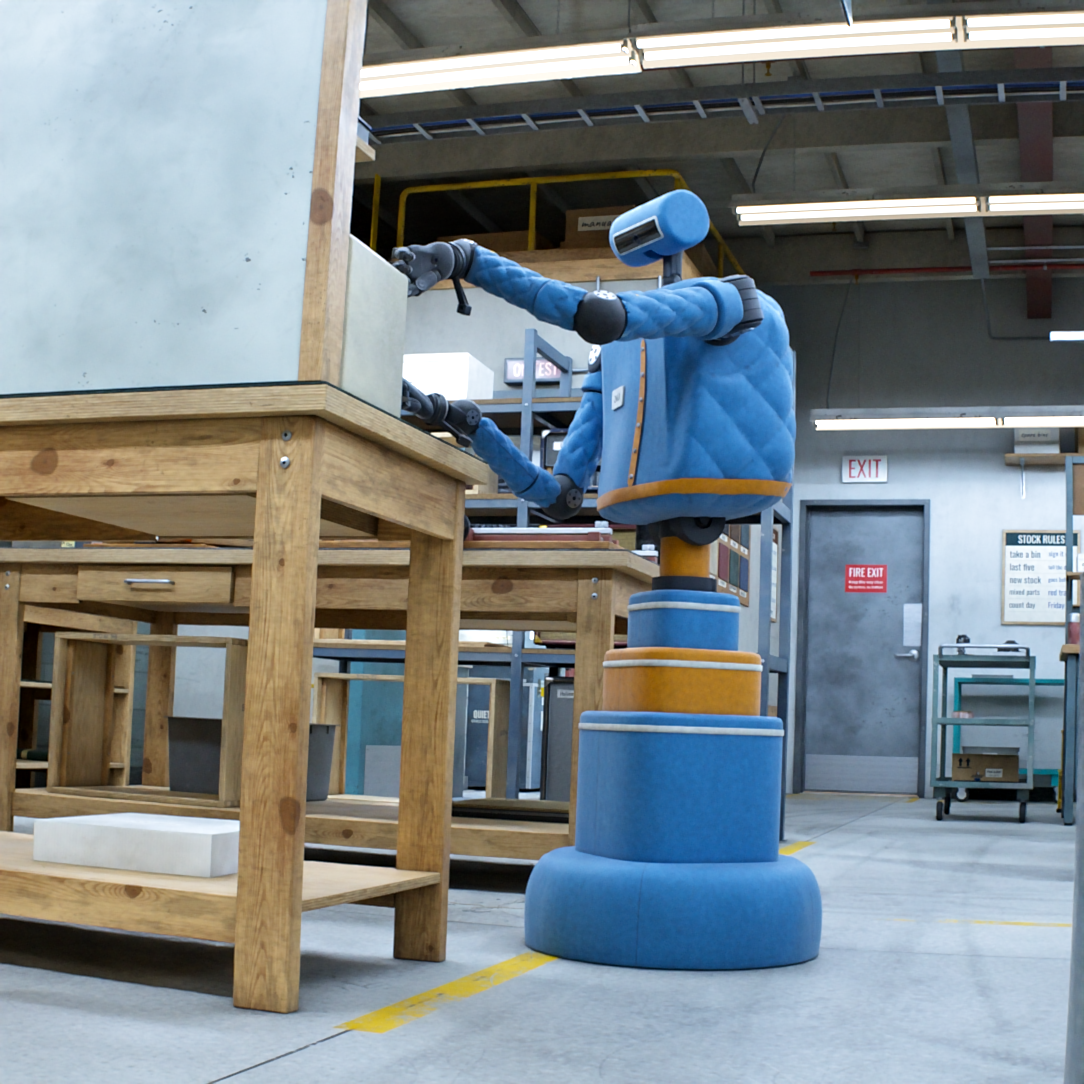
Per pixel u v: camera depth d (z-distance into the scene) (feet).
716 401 9.533
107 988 7.344
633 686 9.648
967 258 33.198
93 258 7.731
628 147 27.228
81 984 7.392
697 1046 6.699
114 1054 5.918
